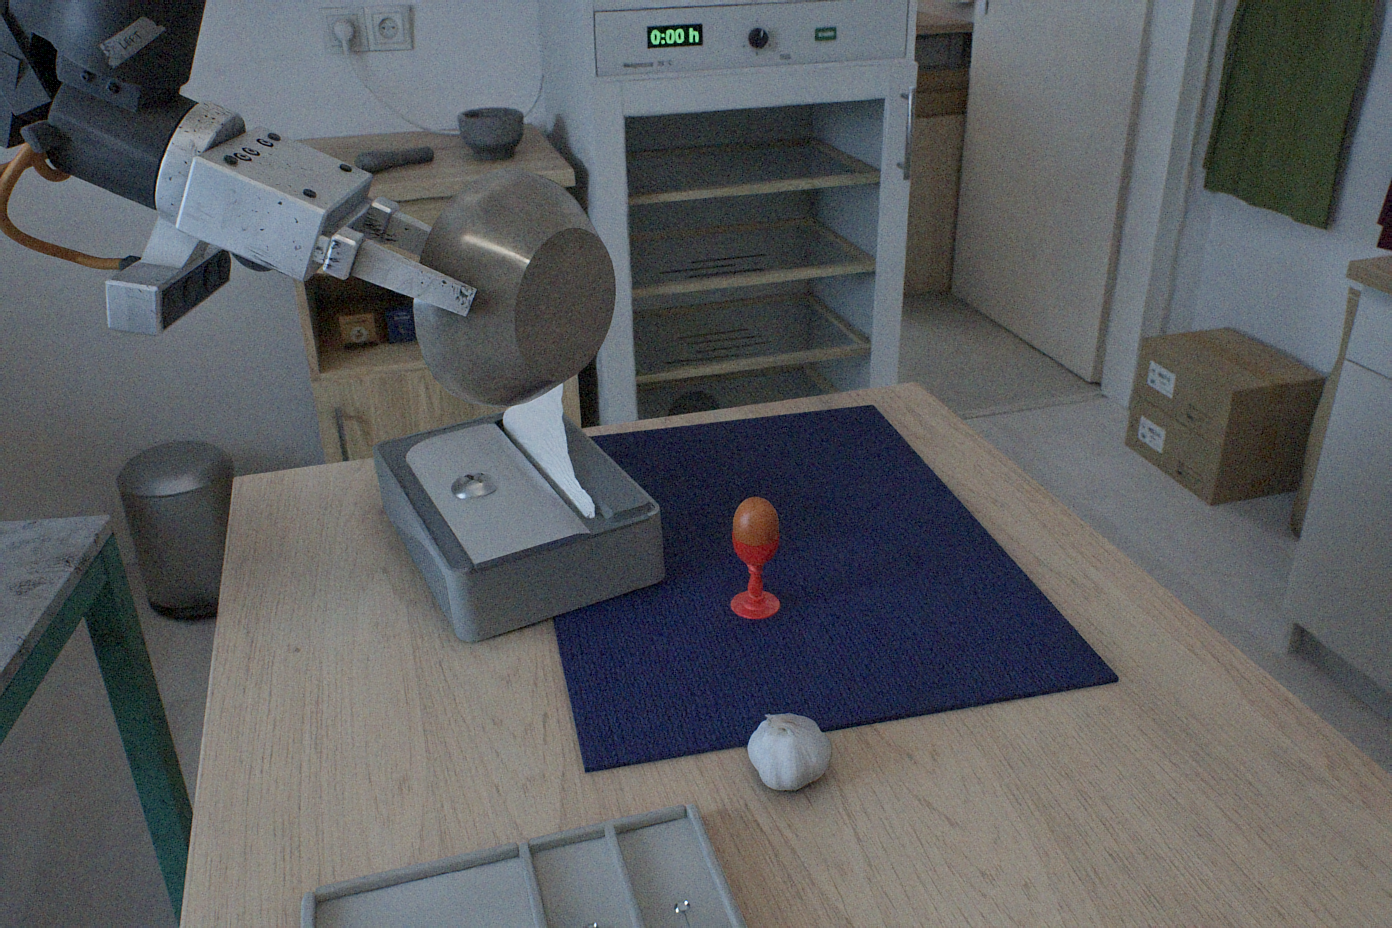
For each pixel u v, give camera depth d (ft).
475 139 6.914
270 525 3.383
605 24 6.482
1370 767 2.417
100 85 1.736
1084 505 9.155
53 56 1.790
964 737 2.518
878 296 7.662
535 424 3.353
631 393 7.439
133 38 1.677
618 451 3.748
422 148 6.931
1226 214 9.997
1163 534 8.744
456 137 7.654
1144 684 2.672
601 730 2.533
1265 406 8.831
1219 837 2.250
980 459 3.693
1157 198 9.920
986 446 3.775
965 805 2.336
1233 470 9.019
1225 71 9.474
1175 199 9.909
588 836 2.224
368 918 2.072
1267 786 2.372
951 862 2.203
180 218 1.755
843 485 3.520
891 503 3.417
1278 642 7.517
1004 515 3.374
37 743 6.813
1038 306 11.927
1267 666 7.295
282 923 2.098
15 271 7.574
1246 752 2.463
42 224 7.502
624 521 2.932
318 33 7.495
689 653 2.778
